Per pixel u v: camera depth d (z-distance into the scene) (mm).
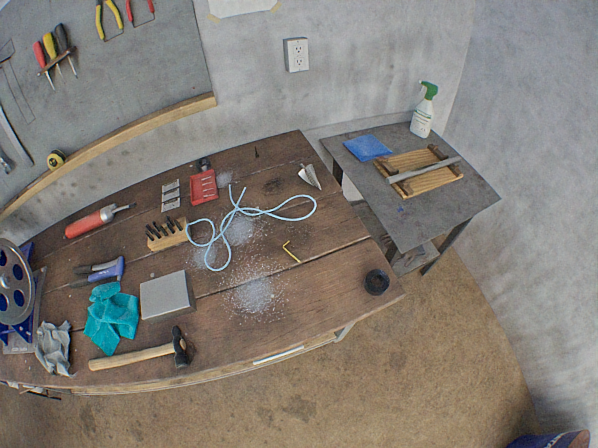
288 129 960
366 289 541
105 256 641
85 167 693
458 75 973
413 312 1309
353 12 631
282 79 780
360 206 1439
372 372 1128
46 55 313
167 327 511
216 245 649
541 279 799
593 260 445
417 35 749
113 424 871
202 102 624
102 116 578
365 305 526
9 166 428
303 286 566
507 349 1028
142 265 619
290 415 1016
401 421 925
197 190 781
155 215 730
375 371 1129
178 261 623
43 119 448
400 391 1037
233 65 678
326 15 624
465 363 1055
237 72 703
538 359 765
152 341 487
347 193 1442
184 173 844
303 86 828
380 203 804
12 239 656
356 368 1153
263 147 897
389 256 867
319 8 598
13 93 301
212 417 1002
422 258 1201
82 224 668
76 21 304
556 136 561
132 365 444
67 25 293
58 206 730
